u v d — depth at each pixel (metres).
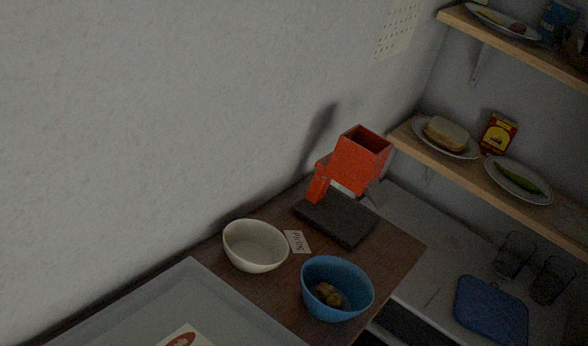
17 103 0.403
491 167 1.235
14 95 0.397
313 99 0.842
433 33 1.225
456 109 1.390
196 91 0.582
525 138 1.285
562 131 1.217
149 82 0.513
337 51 0.821
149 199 0.621
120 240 0.618
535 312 1.152
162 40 0.496
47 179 0.472
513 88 1.272
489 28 1.111
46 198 0.484
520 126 1.286
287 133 0.830
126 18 0.446
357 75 0.945
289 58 0.708
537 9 1.177
